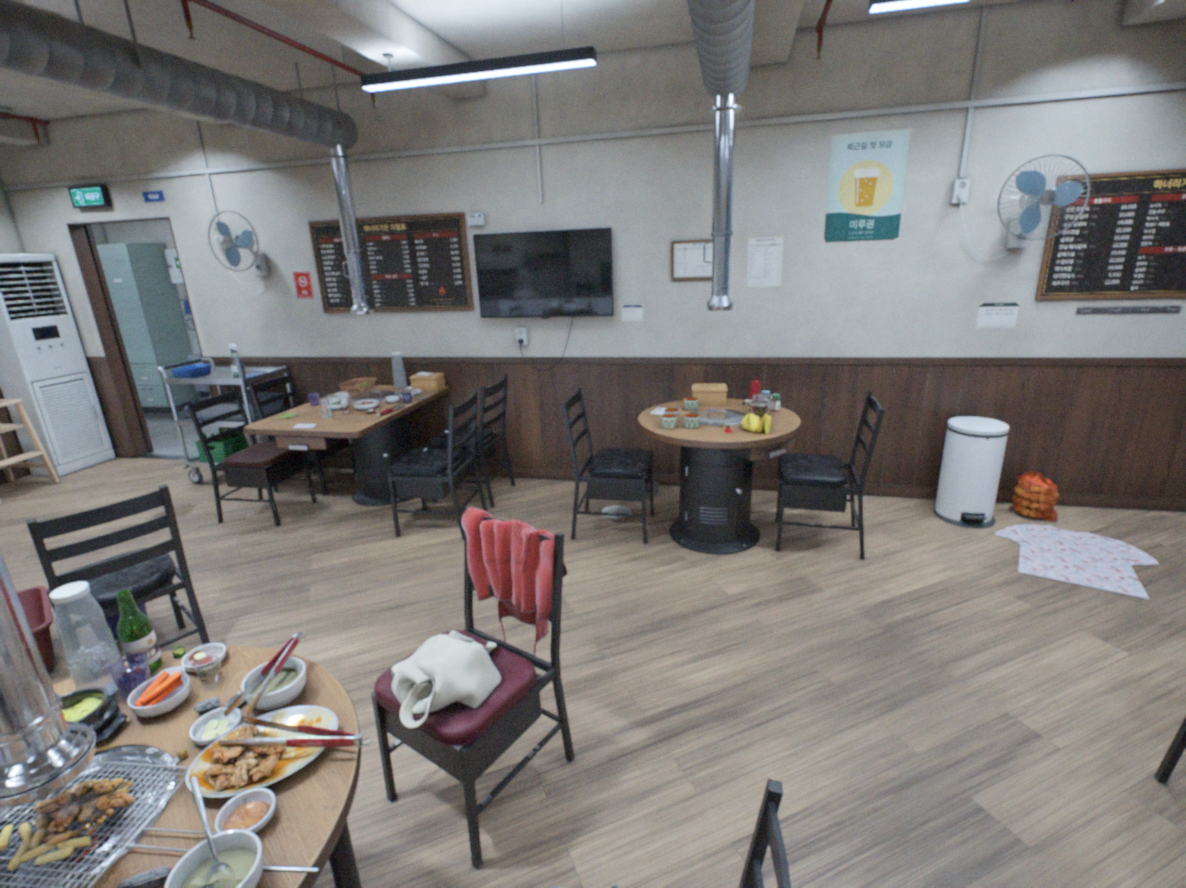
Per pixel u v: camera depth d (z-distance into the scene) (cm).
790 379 391.0
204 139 435.0
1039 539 334.7
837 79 334.5
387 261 429.8
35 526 204.1
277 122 314.1
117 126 448.1
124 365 536.0
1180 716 210.2
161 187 455.4
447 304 429.3
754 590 297.6
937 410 375.9
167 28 294.4
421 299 432.8
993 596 284.4
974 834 171.8
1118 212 322.5
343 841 132.8
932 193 340.7
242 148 430.2
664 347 403.6
